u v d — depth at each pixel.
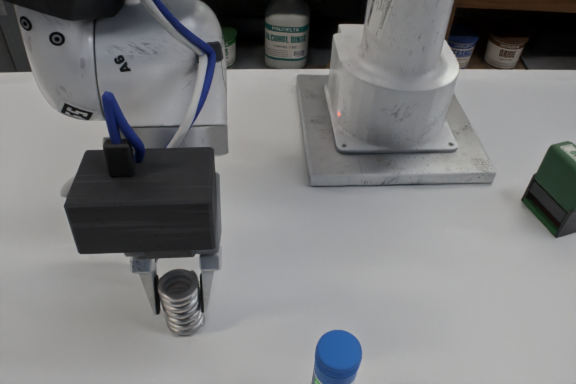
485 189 0.511
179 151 0.258
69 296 0.404
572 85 0.665
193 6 0.312
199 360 0.368
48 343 0.373
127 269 0.425
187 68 0.309
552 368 0.371
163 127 0.311
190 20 0.308
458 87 0.650
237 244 0.449
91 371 0.359
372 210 0.485
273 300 0.408
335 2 2.191
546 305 0.411
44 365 0.360
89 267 0.425
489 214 0.486
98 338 0.378
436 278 0.429
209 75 0.295
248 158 0.535
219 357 0.371
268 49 1.807
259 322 0.393
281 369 0.365
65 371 0.358
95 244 0.237
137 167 0.246
